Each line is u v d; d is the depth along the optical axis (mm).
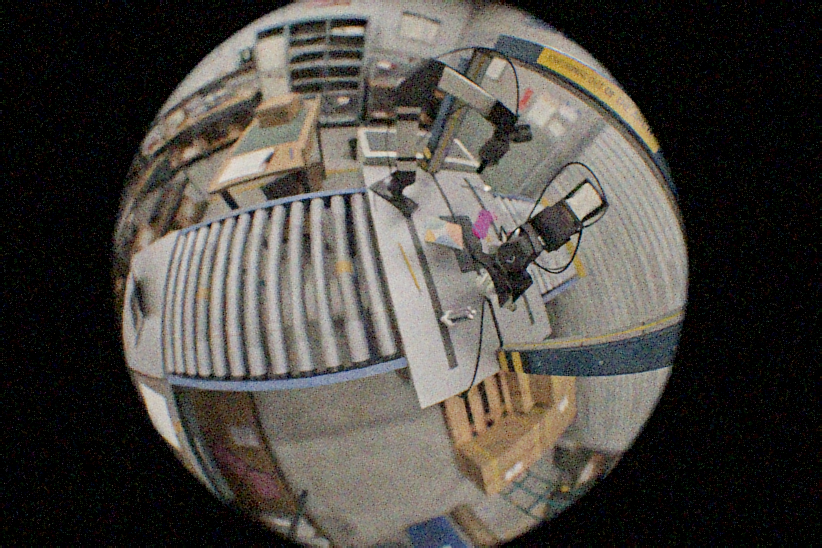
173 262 310
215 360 276
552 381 801
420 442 949
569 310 1156
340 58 1315
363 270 489
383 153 634
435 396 382
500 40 130
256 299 385
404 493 705
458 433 923
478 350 453
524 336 503
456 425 950
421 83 218
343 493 624
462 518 471
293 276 425
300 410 885
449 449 945
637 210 422
